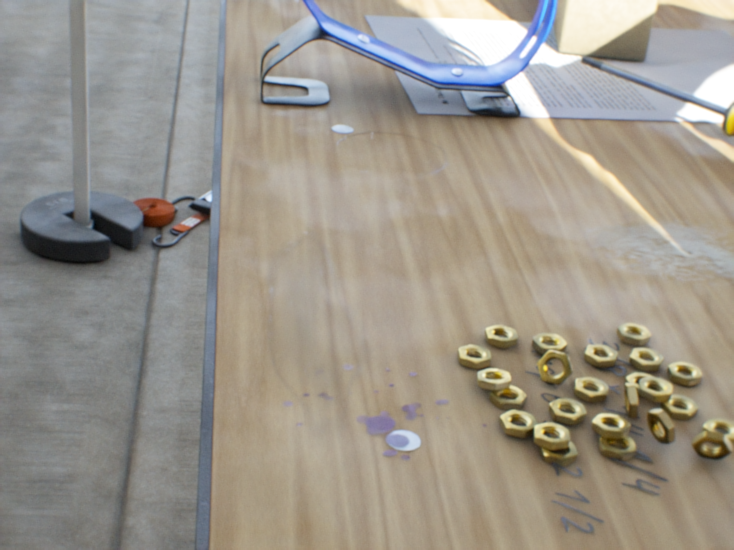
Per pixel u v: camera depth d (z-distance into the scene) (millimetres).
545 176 710
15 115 2687
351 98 794
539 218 658
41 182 2399
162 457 1670
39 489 1587
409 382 504
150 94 2876
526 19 995
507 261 610
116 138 2626
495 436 476
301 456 454
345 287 571
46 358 1856
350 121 758
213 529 413
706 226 669
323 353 518
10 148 2529
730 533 437
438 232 631
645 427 491
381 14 969
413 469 453
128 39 3214
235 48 862
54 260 2128
